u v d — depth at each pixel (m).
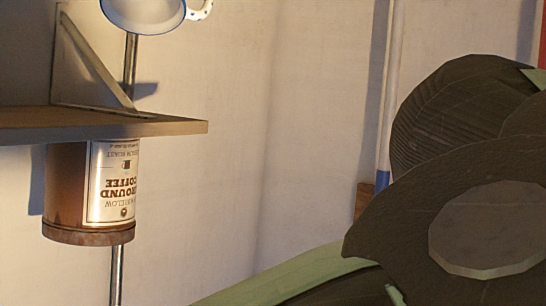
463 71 0.095
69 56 1.120
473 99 0.088
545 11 1.258
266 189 1.649
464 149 0.055
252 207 1.634
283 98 1.616
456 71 0.095
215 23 1.427
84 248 1.204
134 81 1.222
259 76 1.586
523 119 0.080
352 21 1.525
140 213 1.314
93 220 0.979
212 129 1.467
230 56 1.485
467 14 1.403
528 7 1.343
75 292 1.197
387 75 1.419
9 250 1.067
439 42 1.435
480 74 0.092
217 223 1.526
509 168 0.051
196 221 1.462
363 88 1.521
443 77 0.095
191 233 1.453
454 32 1.418
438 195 0.051
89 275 1.221
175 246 1.415
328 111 1.563
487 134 0.083
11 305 1.082
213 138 1.474
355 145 1.536
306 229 1.604
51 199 0.989
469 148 0.054
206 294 1.526
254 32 1.546
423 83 0.097
